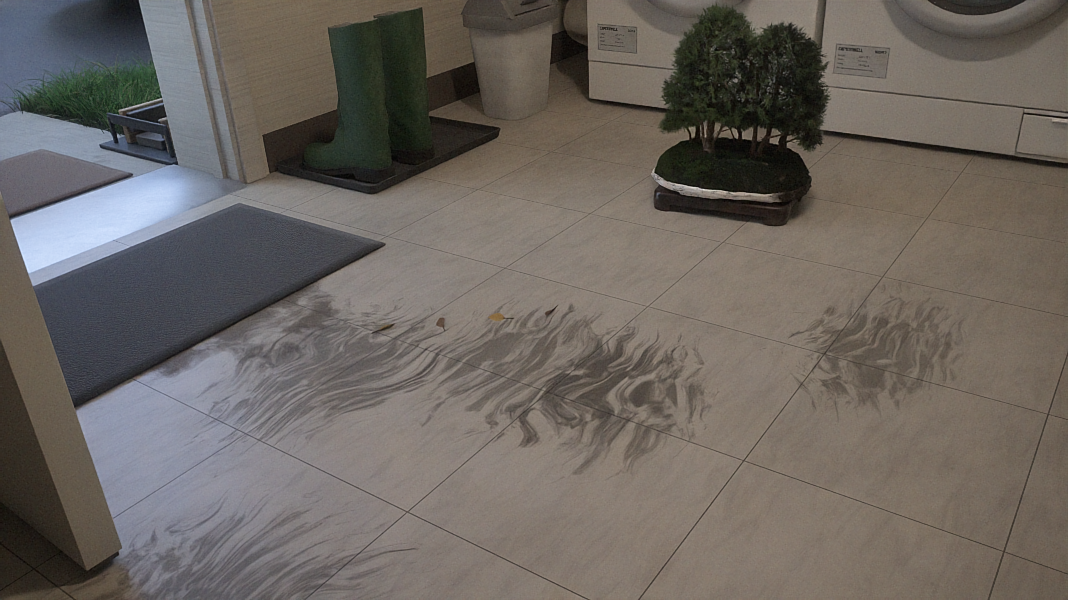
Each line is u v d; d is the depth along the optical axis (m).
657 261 1.678
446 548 1.029
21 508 1.065
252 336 1.495
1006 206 1.832
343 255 1.756
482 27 2.428
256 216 1.962
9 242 0.846
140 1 2.122
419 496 1.112
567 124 2.485
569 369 1.357
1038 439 1.155
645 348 1.401
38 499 1.004
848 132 2.245
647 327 1.460
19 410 0.915
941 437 1.168
